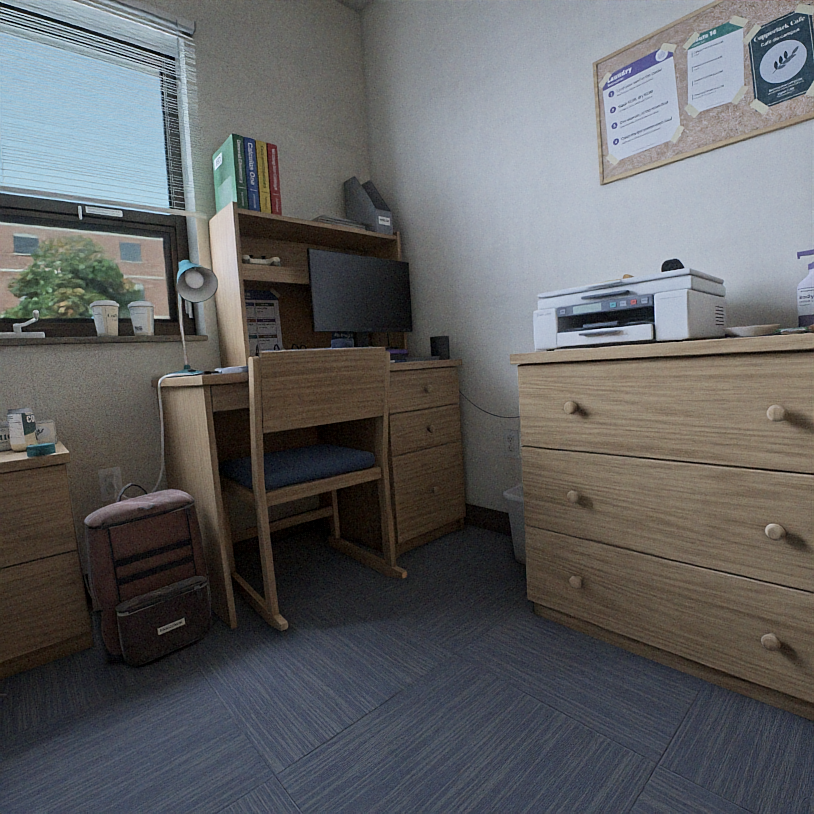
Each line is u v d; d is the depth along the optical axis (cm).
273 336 197.1
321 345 213.6
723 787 71.8
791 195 110.9
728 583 89.0
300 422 132.4
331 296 181.2
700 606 93.4
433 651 116.5
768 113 111.1
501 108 171.3
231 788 78.8
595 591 111.2
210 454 127.1
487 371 190.5
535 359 115.5
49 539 115.9
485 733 88.5
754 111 113.3
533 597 125.4
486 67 174.1
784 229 112.9
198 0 173.1
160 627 117.1
